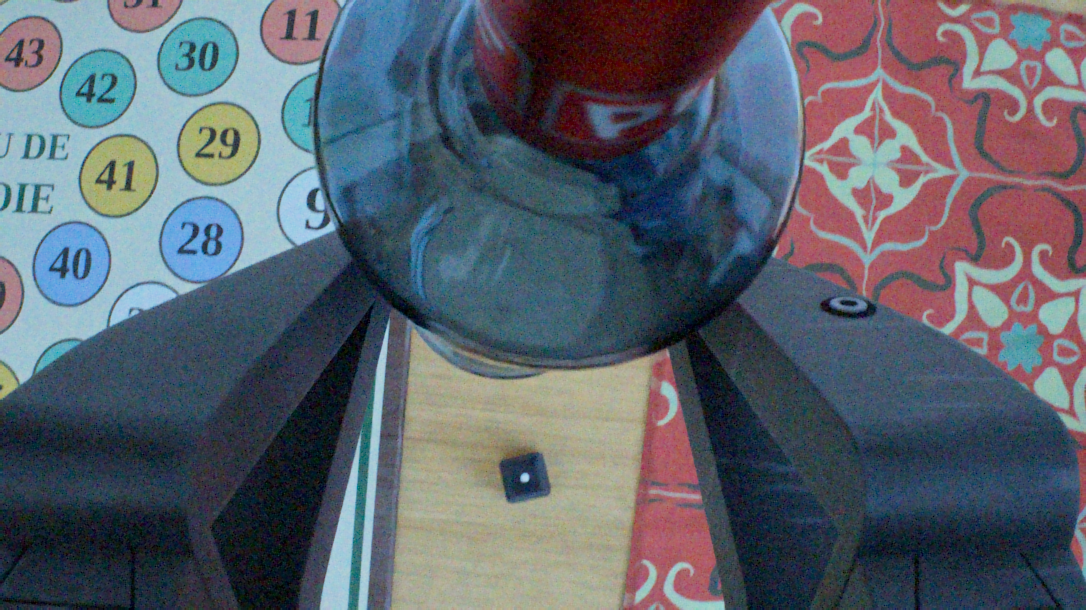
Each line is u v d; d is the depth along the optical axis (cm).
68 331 34.6
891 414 7.6
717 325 11.1
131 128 35.5
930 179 34.8
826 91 35.4
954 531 7.3
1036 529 7.3
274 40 35.8
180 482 7.2
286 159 35.1
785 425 9.0
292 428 11.9
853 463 7.4
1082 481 33.1
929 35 35.6
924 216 34.7
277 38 35.8
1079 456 33.2
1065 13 35.5
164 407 7.7
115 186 35.2
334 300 11.1
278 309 10.0
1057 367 33.8
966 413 7.6
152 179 35.2
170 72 35.8
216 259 34.7
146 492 7.3
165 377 8.3
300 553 10.8
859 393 8.0
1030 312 34.1
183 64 35.8
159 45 35.9
